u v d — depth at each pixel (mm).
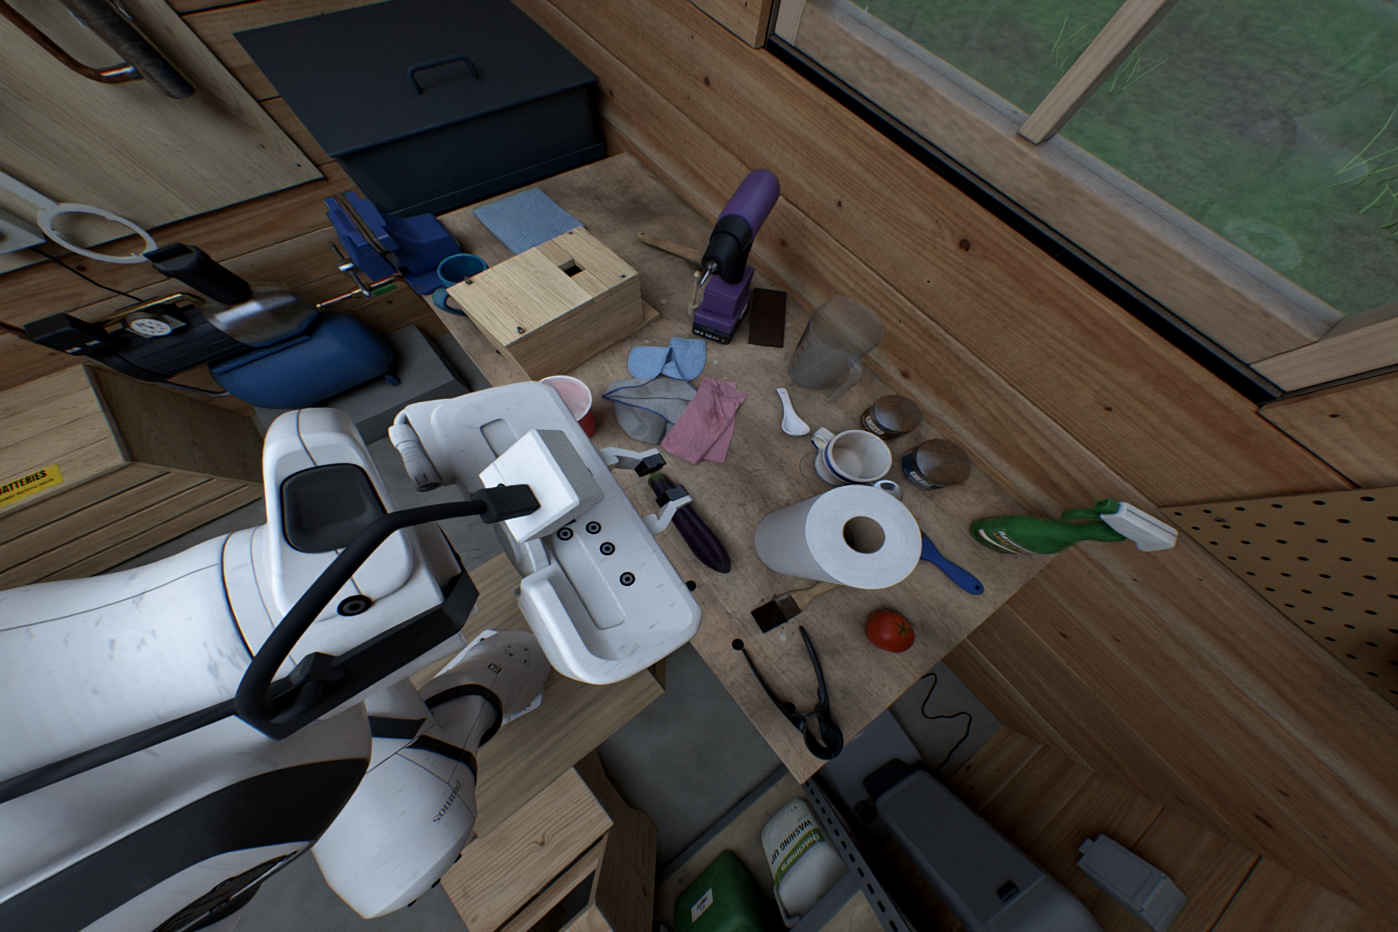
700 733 1240
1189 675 604
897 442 671
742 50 532
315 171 986
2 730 83
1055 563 673
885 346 665
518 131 776
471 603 151
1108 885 776
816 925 719
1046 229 419
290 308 1034
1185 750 715
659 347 682
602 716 666
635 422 628
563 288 560
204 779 114
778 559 494
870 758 1179
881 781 1115
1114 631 666
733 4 502
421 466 184
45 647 92
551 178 836
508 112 740
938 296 535
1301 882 683
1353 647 400
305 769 140
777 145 582
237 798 119
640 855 989
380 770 330
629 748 1215
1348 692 450
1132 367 416
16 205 782
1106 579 612
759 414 673
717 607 561
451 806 345
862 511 388
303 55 728
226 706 98
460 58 700
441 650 142
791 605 557
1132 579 576
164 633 100
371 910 298
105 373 1104
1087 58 334
